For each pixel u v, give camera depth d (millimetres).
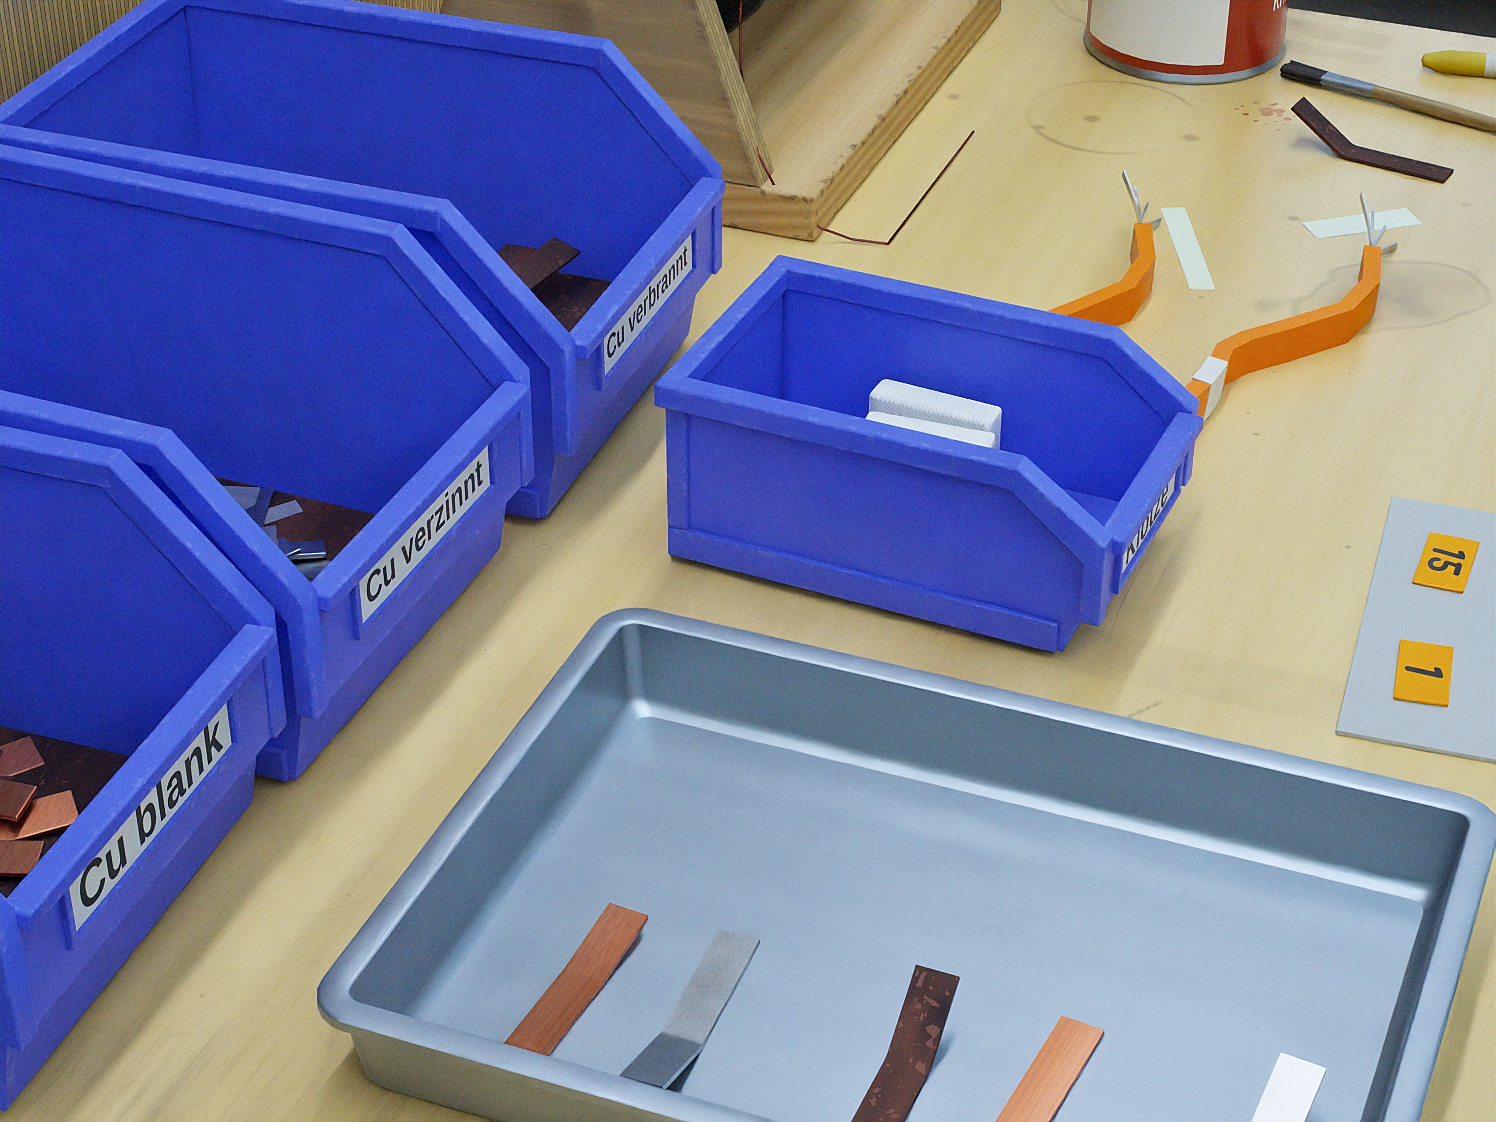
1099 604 948
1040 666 970
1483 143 1310
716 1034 815
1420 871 864
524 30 1106
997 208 1256
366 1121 792
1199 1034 815
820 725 923
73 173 1005
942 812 899
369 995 798
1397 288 1194
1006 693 899
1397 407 1113
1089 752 889
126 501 847
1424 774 921
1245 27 1352
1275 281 1199
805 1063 805
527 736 881
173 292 1017
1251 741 936
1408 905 861
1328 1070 803
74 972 787
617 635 929
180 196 991
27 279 1041
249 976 842
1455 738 933
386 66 1133
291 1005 831
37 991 769
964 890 867
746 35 1358
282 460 1039
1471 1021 825
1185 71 1360
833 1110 790
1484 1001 832
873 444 953
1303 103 1302
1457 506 1054
